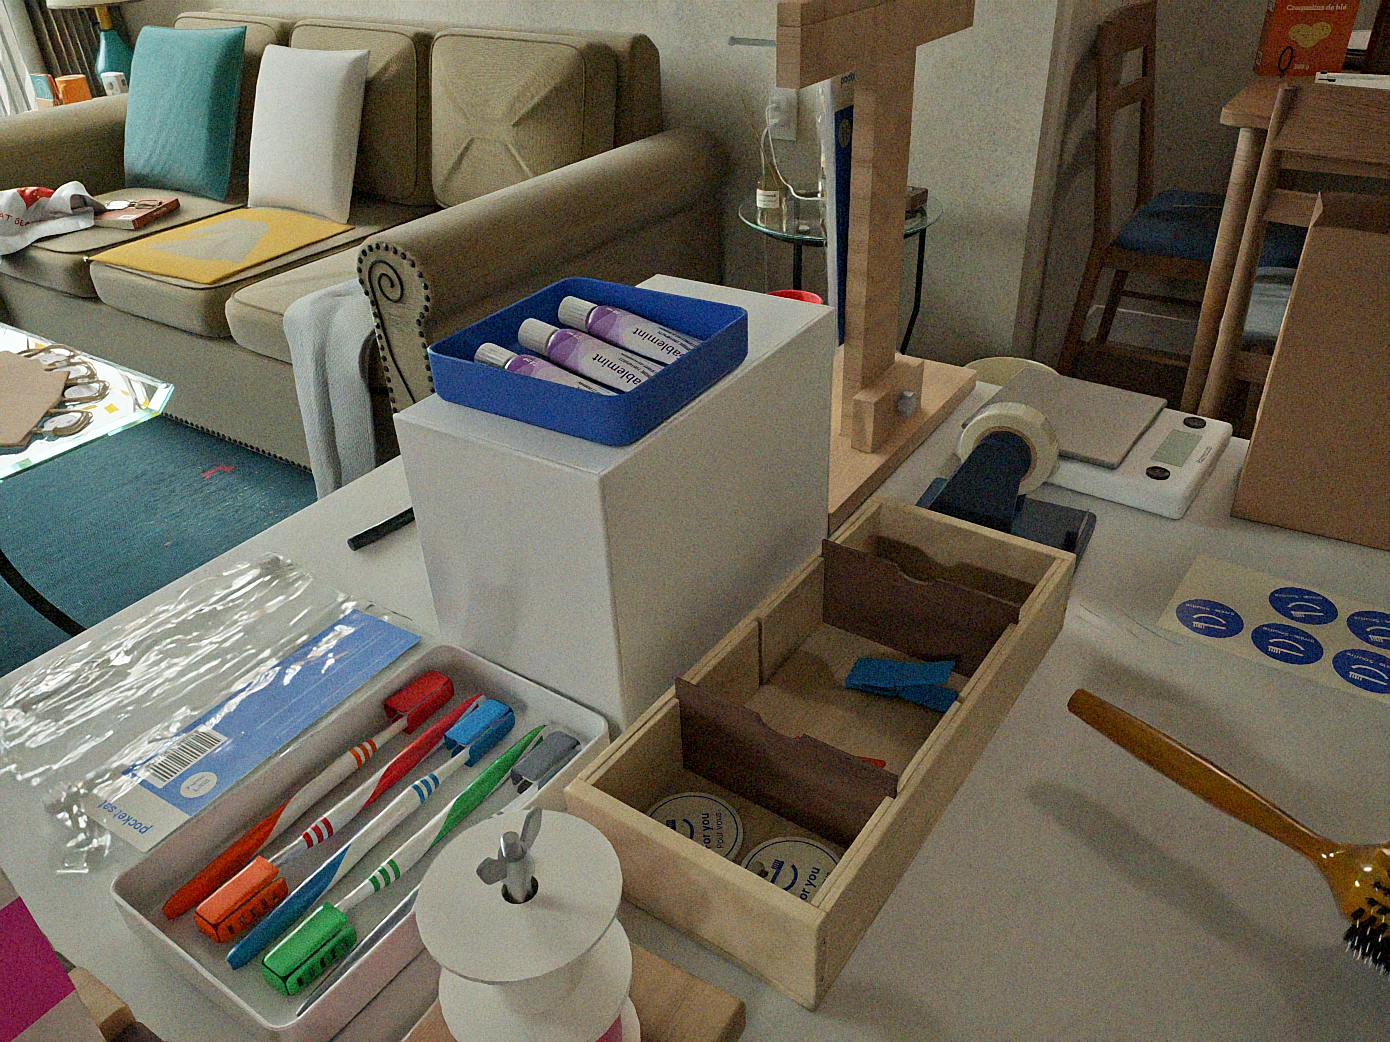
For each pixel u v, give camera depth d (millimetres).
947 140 2115
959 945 452
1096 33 2136
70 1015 331
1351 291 622
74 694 612
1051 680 592
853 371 773
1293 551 689
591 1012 354
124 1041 370
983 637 568
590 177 2041
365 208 2601
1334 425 663
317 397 1985
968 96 2051
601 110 2245
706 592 584
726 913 431
